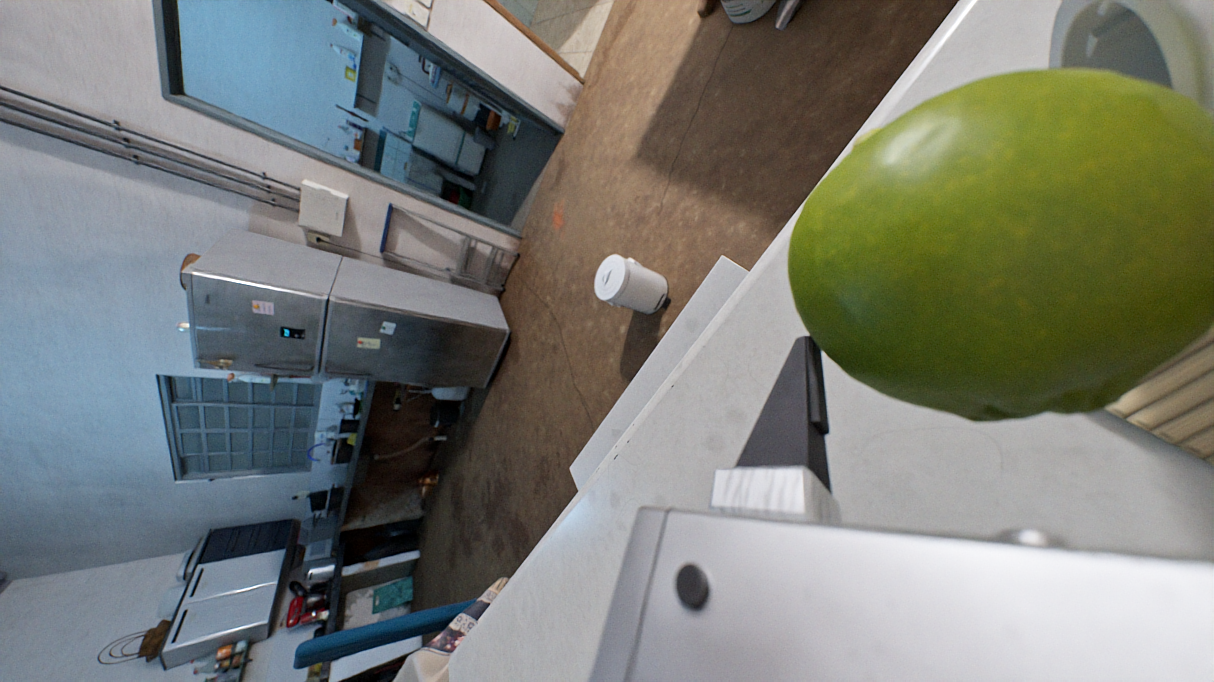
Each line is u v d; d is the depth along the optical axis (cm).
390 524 436.4
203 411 281.7
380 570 407.4
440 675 92.6
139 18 152.3
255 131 190.0
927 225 5.2
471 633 42.7
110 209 185.3
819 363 9.0
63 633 292.3
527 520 217.3
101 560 326.5
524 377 253.7
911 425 12.6
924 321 5.5
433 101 437.0
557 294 230.5
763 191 117.1
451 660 46.7
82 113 160.4
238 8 328.4
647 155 172.9
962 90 5.6
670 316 143.6
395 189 236.8
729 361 19.0
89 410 241.9
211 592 325.6
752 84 127.4
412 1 184.3
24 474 249.9
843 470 14.0
